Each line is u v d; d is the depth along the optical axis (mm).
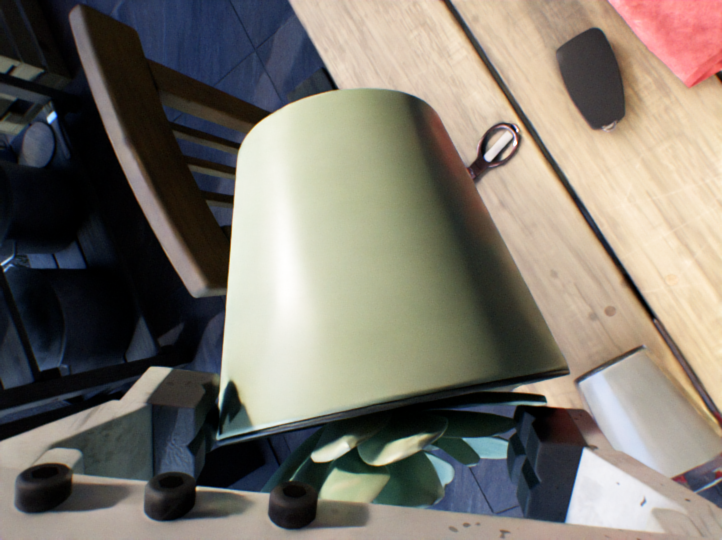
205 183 1573
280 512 63
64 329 1345
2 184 1445
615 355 437
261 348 112
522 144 464
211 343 1574
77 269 1525
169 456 106
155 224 531
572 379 451
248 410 110
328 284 109
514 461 117
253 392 110
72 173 1642
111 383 1344
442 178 126
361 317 105
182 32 1597
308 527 64
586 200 444
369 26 520
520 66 464
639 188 428
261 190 129
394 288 107
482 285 113
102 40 577
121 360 1573
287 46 1451
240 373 116
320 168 122
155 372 113
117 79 573
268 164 130
